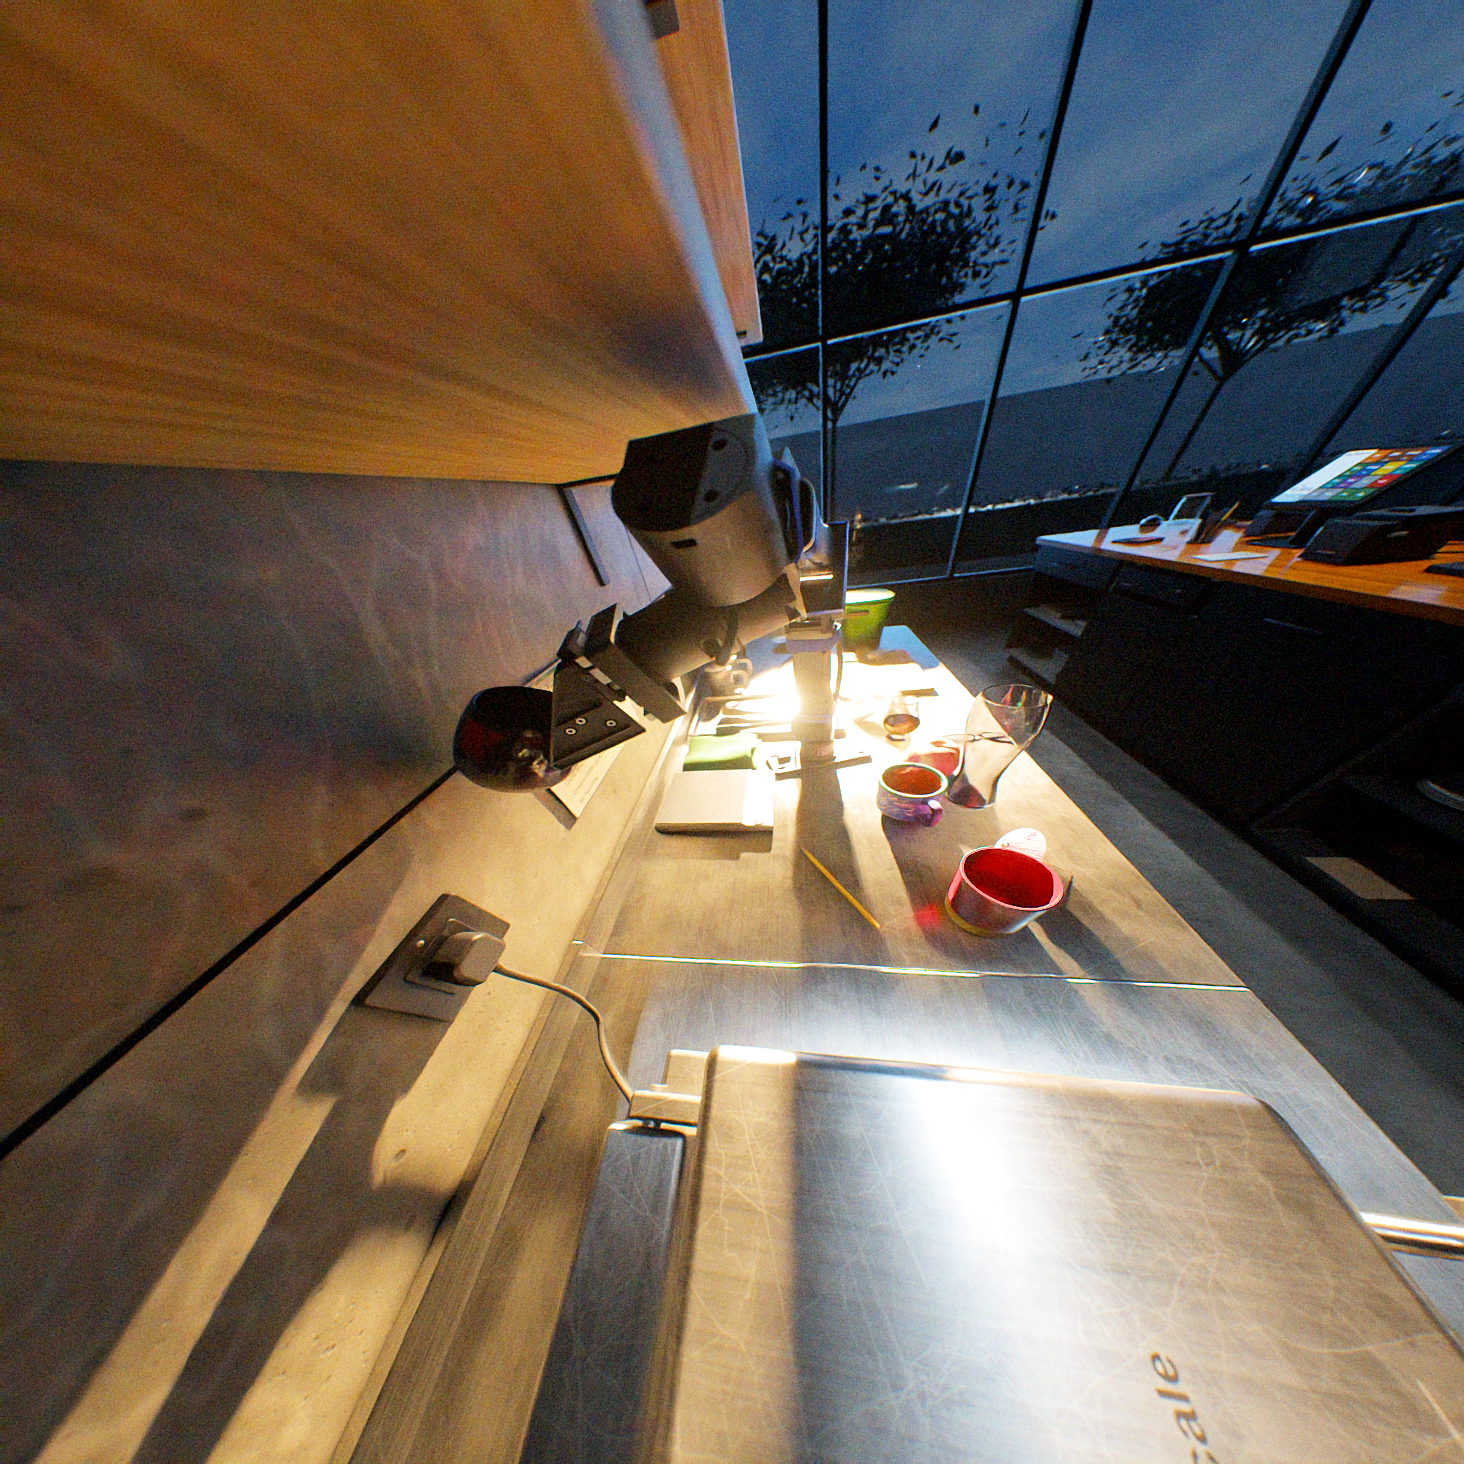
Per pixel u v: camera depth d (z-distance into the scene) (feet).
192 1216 0.530
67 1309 0.440
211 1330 0.539
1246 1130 0.582
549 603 1.422
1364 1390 0.418
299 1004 0.656
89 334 0.255
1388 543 3.516
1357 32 5.126
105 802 0.488
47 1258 0.431
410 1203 0.804
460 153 0.175
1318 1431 0.404
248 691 0.623
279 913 0.654
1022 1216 0.544
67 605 0.473
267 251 0.212
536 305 0.302
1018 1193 0.561
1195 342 7.244
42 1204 0.431
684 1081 0.959
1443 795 3.018
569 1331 0.538
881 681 3.109
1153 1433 0.414
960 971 1.296
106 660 0.497
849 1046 1.163
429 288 0.263
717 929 1.540
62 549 0.472
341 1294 0.682
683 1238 0.574
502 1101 1.026
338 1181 0.690
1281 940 3.437
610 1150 0.687
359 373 0.366
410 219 0.206
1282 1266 0.485
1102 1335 0.463
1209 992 1.157
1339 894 3.482
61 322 0.240
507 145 0.175
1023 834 1.543
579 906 1.464
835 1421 0.442
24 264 0.196
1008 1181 0.572
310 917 0.679
